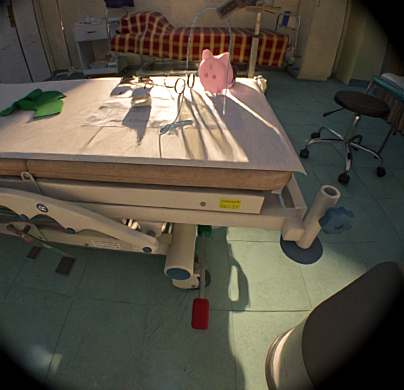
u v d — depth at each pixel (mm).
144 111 617
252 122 548
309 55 2643
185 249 639
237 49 2172
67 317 719
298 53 2824
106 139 499
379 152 1384
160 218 496
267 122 546
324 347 395
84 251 934
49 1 2832
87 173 438
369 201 1109
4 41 2361
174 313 736
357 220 1014
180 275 619
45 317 714
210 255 910
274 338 657
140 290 802
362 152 1484
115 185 458
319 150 1509
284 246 459
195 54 2240
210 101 665
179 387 564
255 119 561
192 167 411
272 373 534
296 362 419
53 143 494
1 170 462
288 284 798
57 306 748
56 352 626
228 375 584
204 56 678
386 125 1840
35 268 865
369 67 2561
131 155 445
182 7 2848
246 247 934
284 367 474
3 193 432
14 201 440
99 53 3192
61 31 3113
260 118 565
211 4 2798
